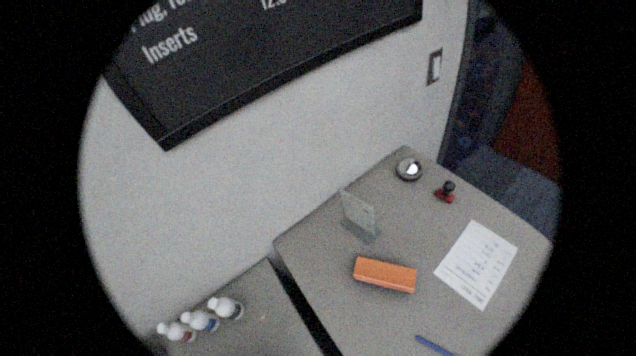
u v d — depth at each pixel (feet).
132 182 1.115
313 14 1.161
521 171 5.288
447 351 1.282
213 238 1.728
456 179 2.160
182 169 1.262
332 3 1.179
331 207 2.281
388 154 2.601
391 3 1.392
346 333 1.530
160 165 1.168
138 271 1.450
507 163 5.558
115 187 1.066
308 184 2.044
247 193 1.673
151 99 0.947
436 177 2.232
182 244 1.572
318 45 1.294
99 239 1.135
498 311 1.354
